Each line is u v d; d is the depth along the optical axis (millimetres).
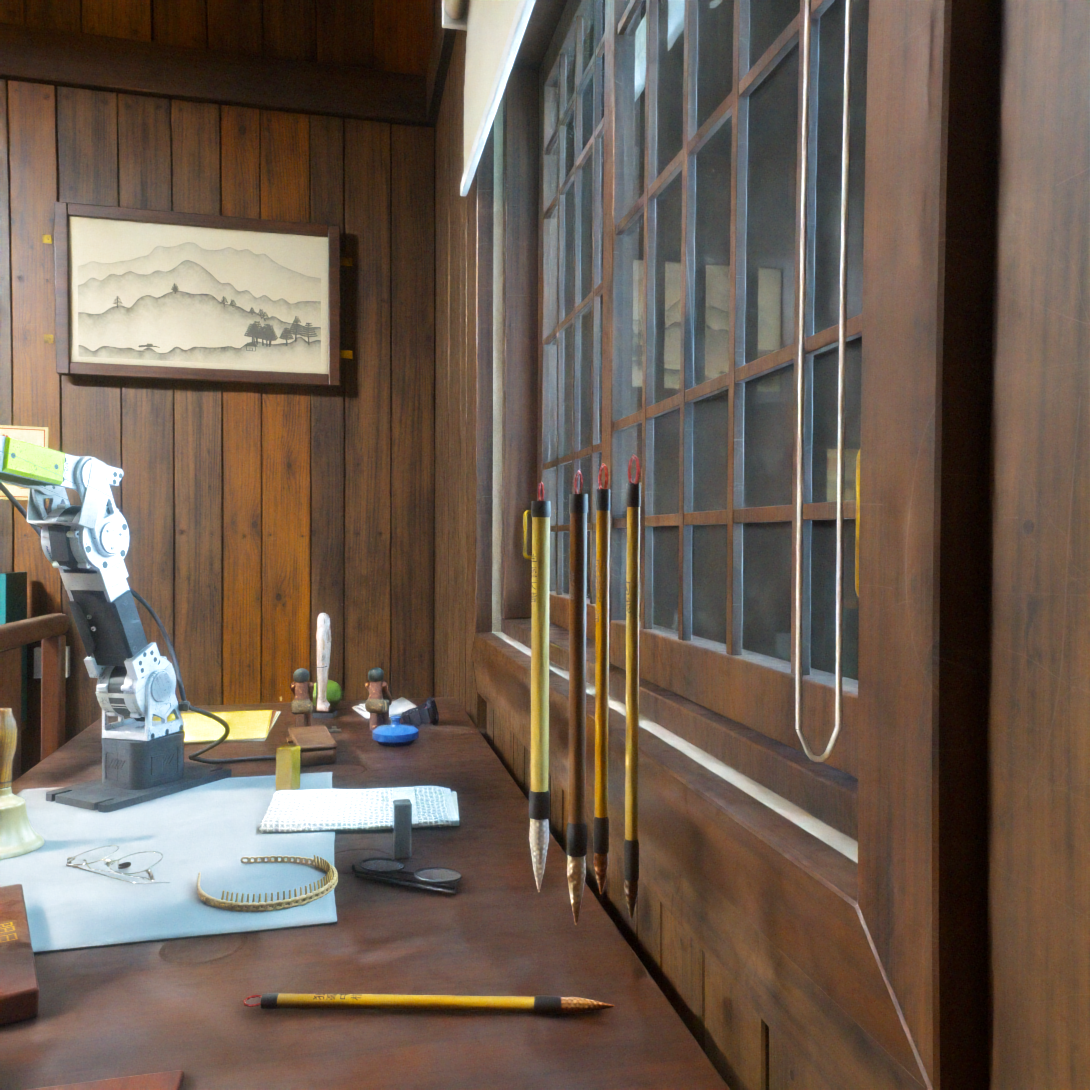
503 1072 623
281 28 2793
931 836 417
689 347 911
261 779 1360
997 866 409
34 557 2670
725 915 648
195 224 2701
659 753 807
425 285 2891
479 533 1846
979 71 414
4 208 2644
